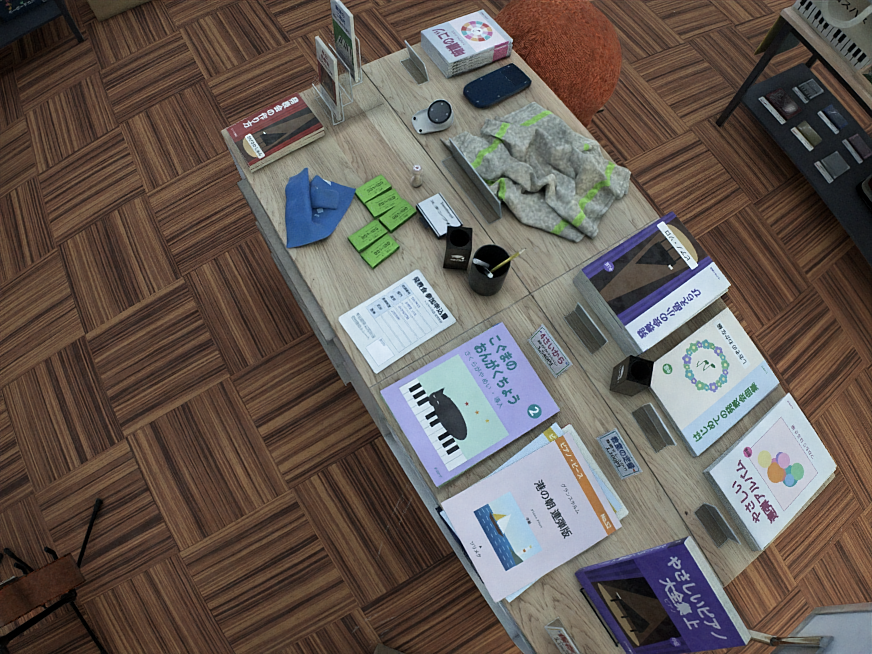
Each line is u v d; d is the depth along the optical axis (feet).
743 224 7.174
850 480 6.067
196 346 6.291
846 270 7.060
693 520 3.617
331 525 5.742
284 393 6.169
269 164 4.369
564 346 3.985
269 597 5.461
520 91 4.722
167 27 7.950
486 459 3.710
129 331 6.308
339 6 3.613
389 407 3.723
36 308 6.340
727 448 3.789
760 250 7.057
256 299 6.506
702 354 3.952
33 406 5.942
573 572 3.488
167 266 6.594
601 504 3.555
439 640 5.403
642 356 3.986
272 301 6.506
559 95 5.819
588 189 4.383
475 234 4.237
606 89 5.926
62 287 6.447
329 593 5.512
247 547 5.617
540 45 5.534
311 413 6.113
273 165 4.367
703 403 3.833
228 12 8.066
